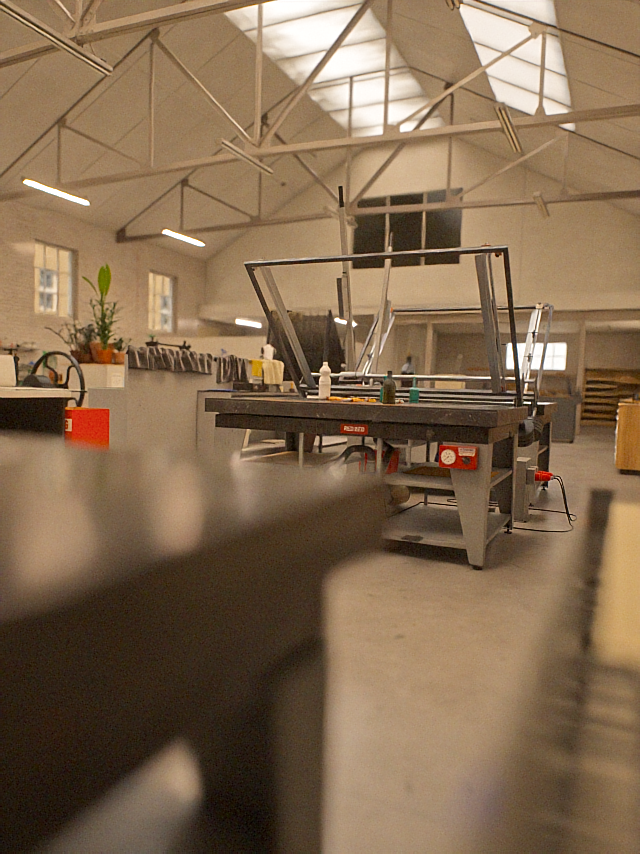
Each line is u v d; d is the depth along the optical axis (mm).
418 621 2728
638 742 417
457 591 3151
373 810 1499
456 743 1794
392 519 4191
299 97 10266
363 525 680
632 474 7956
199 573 414
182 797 821
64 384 8583
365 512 683
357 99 15058
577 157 13436
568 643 1038
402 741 1796
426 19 10611
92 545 373
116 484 593
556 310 15847
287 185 18246
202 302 20443
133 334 17665
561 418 12778
